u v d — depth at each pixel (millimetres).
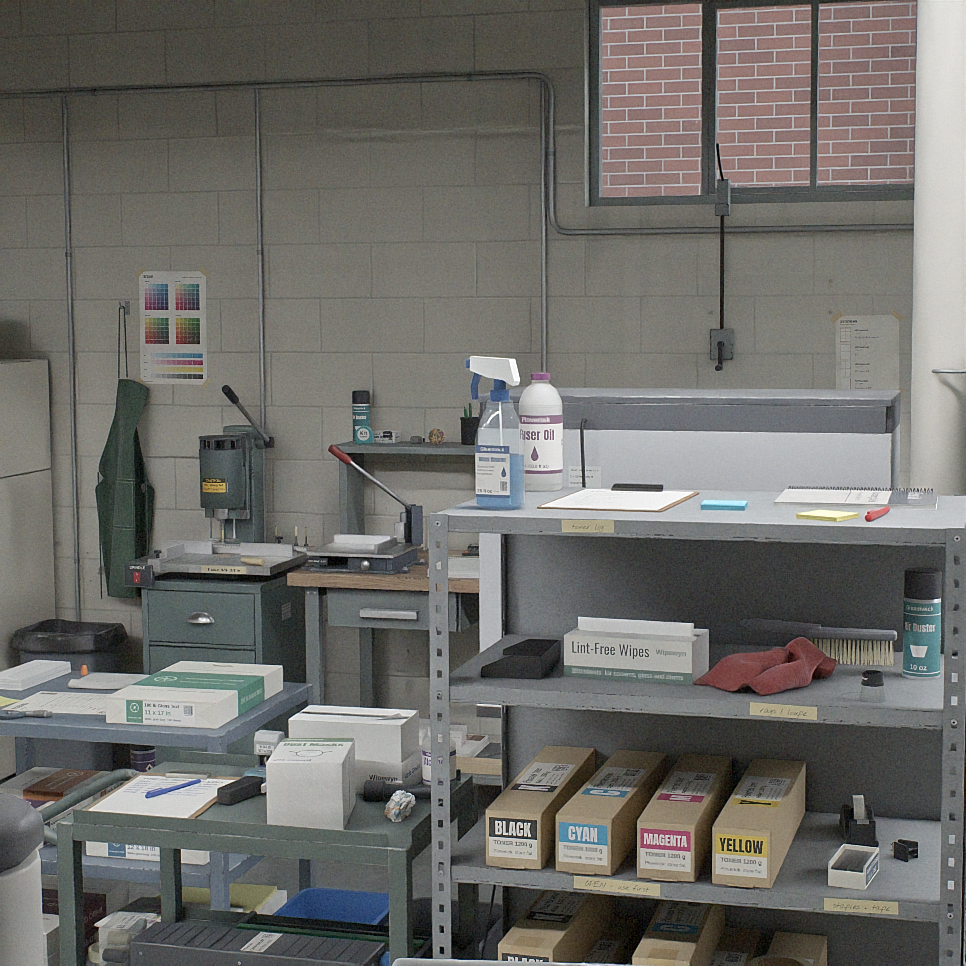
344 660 6921
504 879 3160
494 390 3188
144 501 7084
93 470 7134
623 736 3588
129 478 6922
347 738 3484
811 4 6306
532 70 6514
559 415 3493
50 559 7153
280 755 3358
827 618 3458
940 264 3553
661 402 3795
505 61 6537
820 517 3015
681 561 3524
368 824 3365
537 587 3608
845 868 3070
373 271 6746
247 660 6404
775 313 6361
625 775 3392
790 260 6330
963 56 3515
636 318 6495
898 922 3475
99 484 7099
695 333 6443
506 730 3655
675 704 3049
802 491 3384
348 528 6634
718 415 3765
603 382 6549
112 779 3755
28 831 420
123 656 7174
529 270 6585
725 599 3508
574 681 3181
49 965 4413
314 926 3716
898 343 6256
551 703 3108
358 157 6720
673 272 6444
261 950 3367
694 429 3781
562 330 6572
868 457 3690
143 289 7003
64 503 7182
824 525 2954
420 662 6839
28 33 7035
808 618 3468
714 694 3070
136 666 7162
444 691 3155
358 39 6678
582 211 6512
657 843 3090
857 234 6260
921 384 3596
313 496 6893
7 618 6850
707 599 3517
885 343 6267
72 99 7011
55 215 7076
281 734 3681
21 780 4743
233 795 3495
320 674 6247
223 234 6894
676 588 3532
